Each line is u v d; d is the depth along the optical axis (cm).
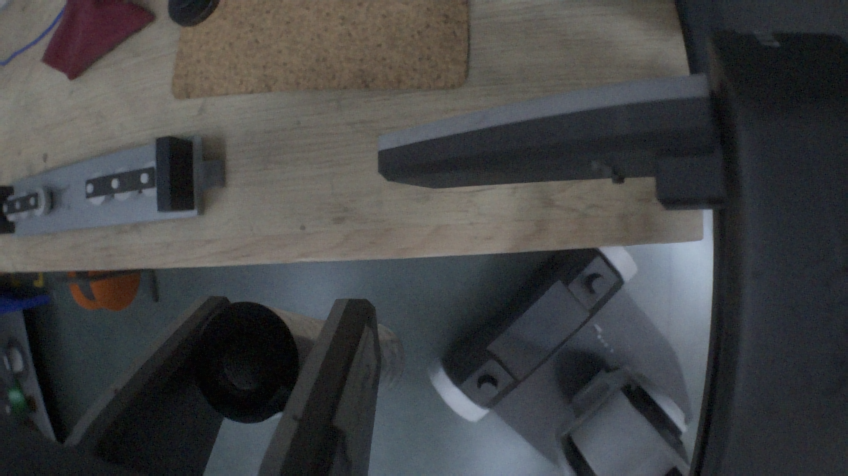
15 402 105.9
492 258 117.1
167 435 6.2
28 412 113.2
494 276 117.4
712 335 7.0
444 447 121.7
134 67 33.5
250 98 32.9
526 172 7.2
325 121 32.5
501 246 32.2
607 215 31.5
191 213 32.6
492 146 6.4
